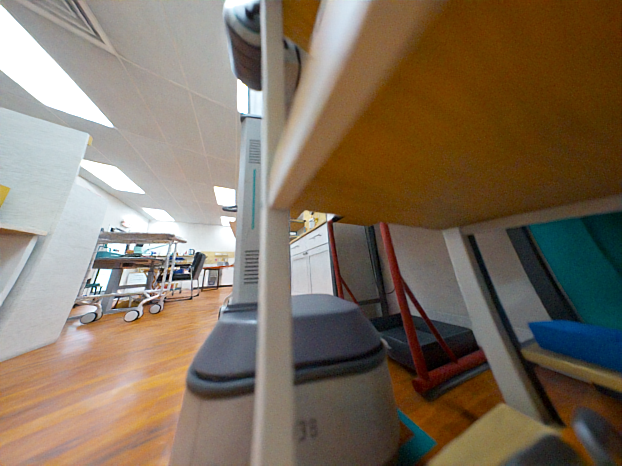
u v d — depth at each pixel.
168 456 0.352
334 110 0.074
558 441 0.178
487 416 0.291
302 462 0.238
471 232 0.357
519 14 0.071
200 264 3.279
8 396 0.679
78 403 0.554
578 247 0.482
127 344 0.978
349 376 0.273
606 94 0.108
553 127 0.124
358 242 1.259
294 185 0.132
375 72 0.062
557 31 0.078
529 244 0.604
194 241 7.022
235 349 0.273
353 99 0.070
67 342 1.188
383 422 0.271
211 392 0.242
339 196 0.195
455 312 0.807
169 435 0.391
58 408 0.553
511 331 0.382
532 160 0.157
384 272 1.170
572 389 0.530
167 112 2.531
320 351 0.282
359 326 0.327
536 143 0.136
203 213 6.195
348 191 0.184
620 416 0.468
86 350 0.981
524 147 0.139
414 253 0.986
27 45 2.042
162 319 1.518
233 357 0.265
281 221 0.178
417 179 0.169
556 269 0.516
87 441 0.423
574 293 0.495
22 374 0.830
